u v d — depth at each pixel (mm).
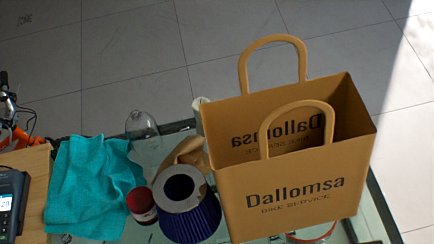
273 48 2681
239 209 921
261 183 858
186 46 2782
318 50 2628
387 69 2483
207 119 926
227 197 874
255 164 805
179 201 955
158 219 1050
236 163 1064
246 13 2890
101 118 2534
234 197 880
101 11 3089
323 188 918
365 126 859
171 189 1016
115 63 2774
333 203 979
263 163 807
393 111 2317
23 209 1151
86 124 2522
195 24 2889
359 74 2487
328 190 929
